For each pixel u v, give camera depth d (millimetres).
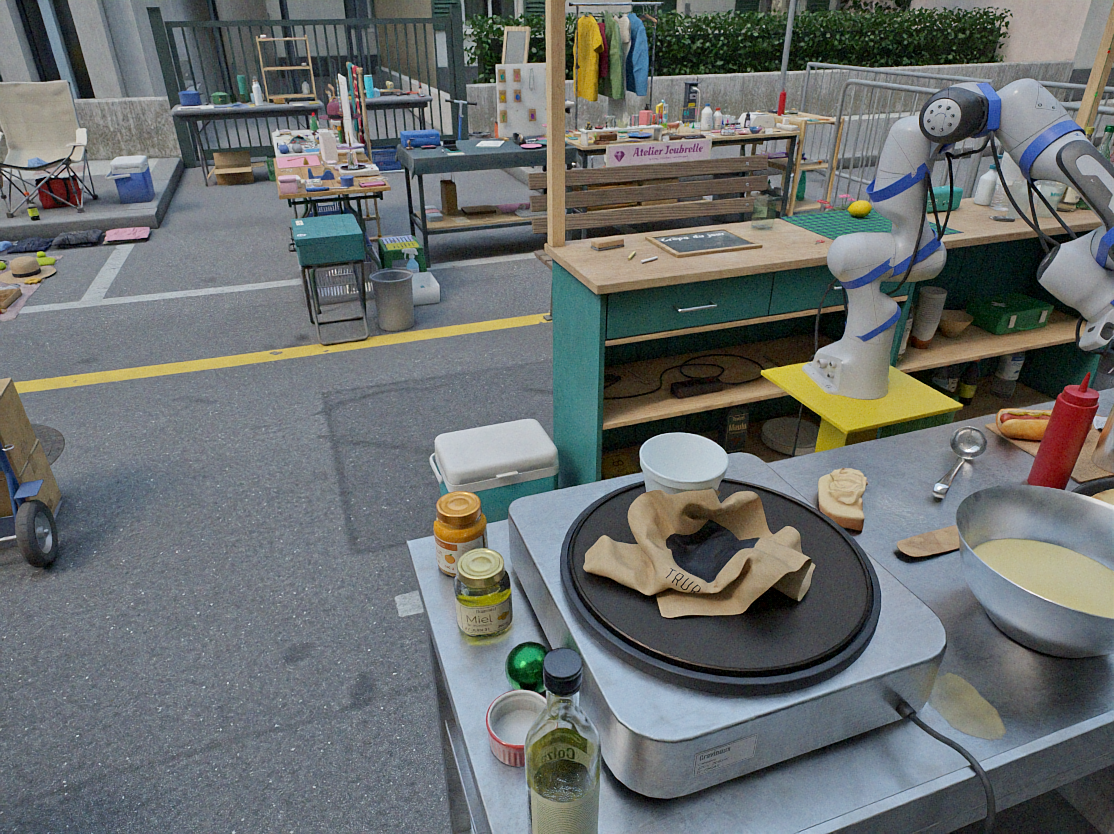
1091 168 1309
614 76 6904
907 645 788
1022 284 3159
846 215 2647
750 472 1083
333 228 3809
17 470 2425
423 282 4758
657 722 706
